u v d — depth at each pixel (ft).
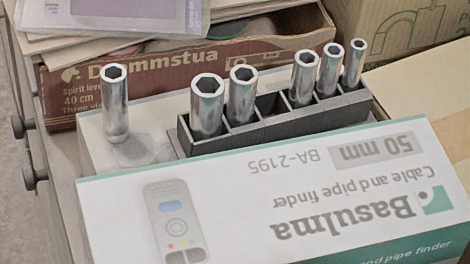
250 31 3.193
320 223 1.980
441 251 2.086
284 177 2.056
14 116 3.686
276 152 2.100
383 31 2.880
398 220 1.995
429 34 2.955
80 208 1.970
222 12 2.792
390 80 2.679
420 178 2.075
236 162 2.073
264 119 2.433
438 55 2.752
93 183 2.010
